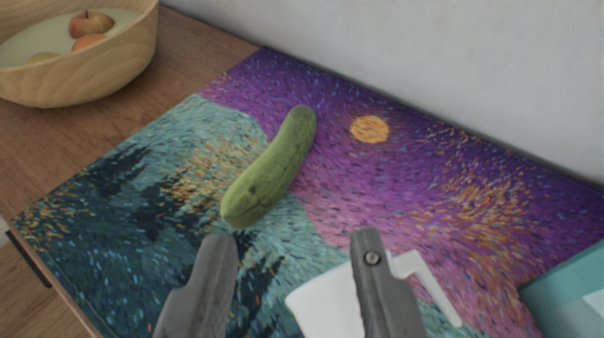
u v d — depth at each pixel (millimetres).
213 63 473
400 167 342
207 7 553
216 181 333
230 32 560
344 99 414
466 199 315
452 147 360
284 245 286
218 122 390
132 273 271
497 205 310
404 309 86
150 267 274
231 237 119
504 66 317
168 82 445
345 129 379
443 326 242
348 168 342
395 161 347
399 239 289
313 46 461
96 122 394
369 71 428
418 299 255
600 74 271
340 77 469
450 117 397
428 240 288
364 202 314
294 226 298
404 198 317
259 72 455
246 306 253
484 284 262
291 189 325
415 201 314
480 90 350
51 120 398
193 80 447
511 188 323
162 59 482
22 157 358
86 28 427
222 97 421
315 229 296
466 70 344
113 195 323
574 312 204
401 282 94
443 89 377
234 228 297
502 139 372
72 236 294
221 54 488
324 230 295
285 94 423
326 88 429
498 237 289
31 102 359
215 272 101
